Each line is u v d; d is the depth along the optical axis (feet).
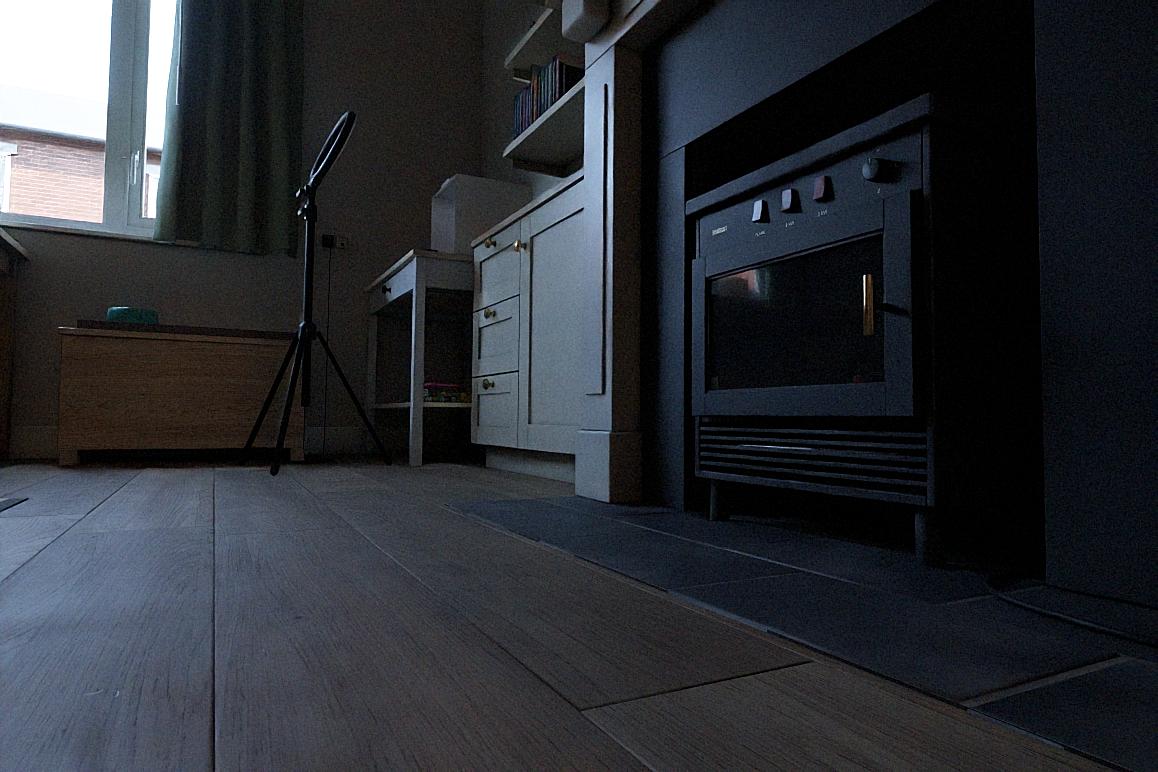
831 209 3.021
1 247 7.769
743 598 2.137
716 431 3.852
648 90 4.622
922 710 1.360
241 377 8.249
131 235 8.887
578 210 5.660
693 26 4.198
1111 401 2.182
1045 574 2.504
